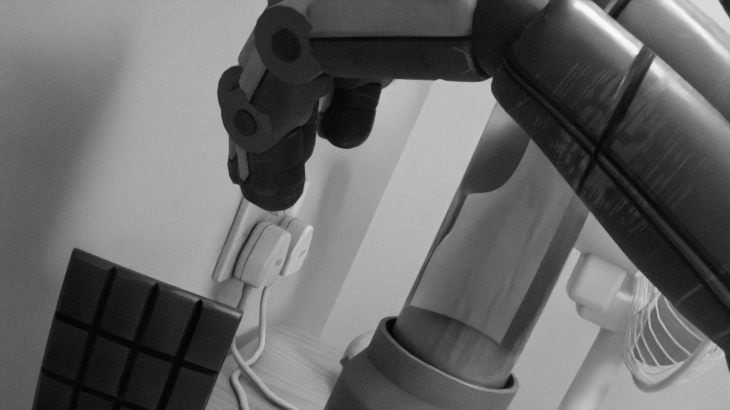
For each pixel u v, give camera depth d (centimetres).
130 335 25.3
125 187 35.7
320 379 65.2
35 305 31.4
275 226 57.6
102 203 34.0
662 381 48.7
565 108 8.5
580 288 54.8
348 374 41.2
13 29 21.8
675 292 8.6
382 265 118.5
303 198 67.4
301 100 11.9
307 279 90.4
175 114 37.5
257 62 11.6
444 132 115.0
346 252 109.0
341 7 10.2
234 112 12.6
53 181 28.9
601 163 8.5
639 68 8.3
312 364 68.0
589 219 52.1
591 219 52.0
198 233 48.5
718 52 9.1
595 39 8.4
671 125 8.1
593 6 8.7
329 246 94.4
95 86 28.9
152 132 35.9
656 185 8.2
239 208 53.8
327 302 113.1
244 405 52.2
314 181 72.1
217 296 58.6
